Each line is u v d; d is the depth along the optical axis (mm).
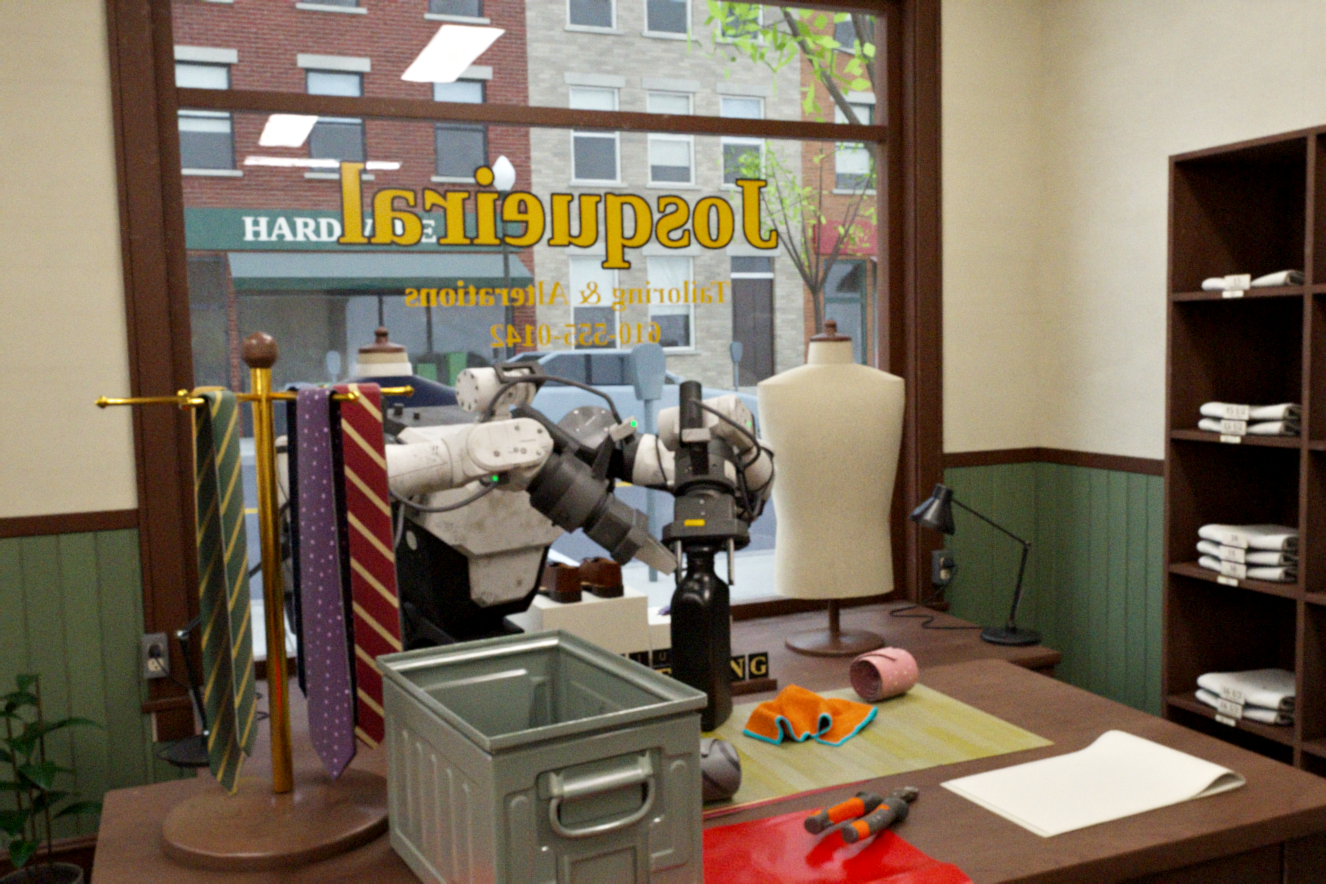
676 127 3527
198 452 1158
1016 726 1576
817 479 3233
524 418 1540
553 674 1328
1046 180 3933
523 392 1873
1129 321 3627
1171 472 2996
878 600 3920
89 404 2916
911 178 3780
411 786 1170
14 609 2882
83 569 2934
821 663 3201
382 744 2628
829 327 3305
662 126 3510
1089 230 3762
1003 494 3991
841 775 1411
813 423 3219
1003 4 3853
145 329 2940
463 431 1508
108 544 2952
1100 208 3713
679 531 1637
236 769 1216
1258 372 3085
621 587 3152
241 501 1197
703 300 3634
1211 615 3084
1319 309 2606
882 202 3851
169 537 2996
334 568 1202
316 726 1251
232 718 1211
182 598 3019
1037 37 3914
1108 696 3795
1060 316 3907
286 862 1196
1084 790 1345
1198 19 3324
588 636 3108
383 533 1320
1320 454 2640
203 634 1165
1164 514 3015
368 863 1202
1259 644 3158
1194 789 1326
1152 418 3563
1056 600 3997
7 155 2811
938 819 1278
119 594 2969
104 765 2985
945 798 1335
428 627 1957
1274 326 3095
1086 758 1444
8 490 2862
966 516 3939
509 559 1879
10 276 2831
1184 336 2980
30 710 2912
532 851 996
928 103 3757
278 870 1191
